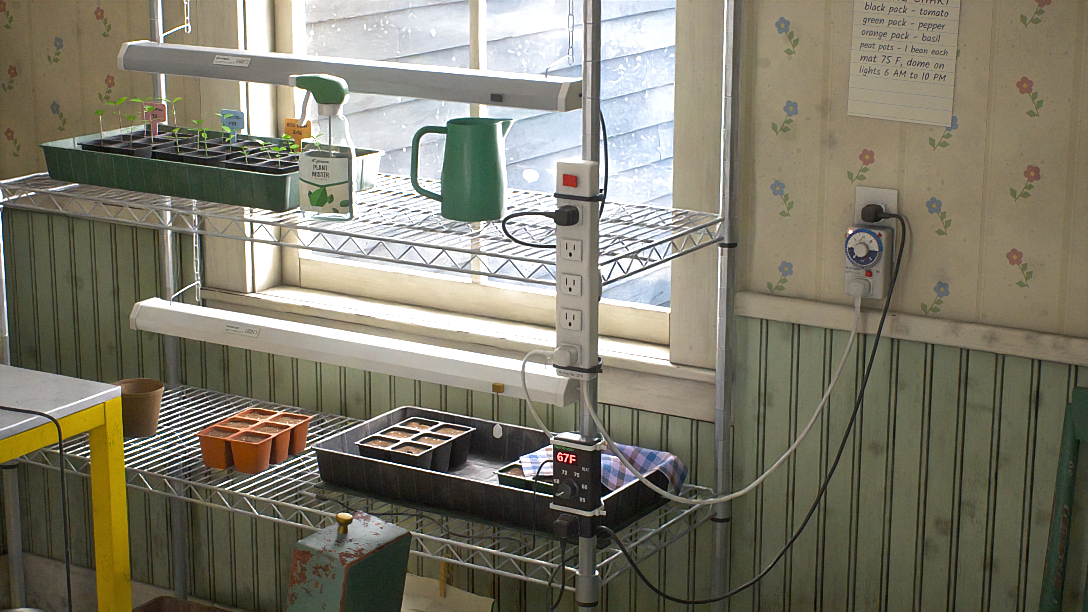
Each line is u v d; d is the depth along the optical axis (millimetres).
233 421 3578
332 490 3378
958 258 3173
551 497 3156
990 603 3257
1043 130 3060
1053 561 3087
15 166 4222
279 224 3206
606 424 3572
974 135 3119
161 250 3922
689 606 3560
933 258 3195
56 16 4074
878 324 3243
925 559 3301
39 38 4111
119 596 3325
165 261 3925
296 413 3945
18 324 4305
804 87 3251
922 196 3184
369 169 3454
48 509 4373
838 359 3309
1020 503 3194
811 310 3300
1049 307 3112
